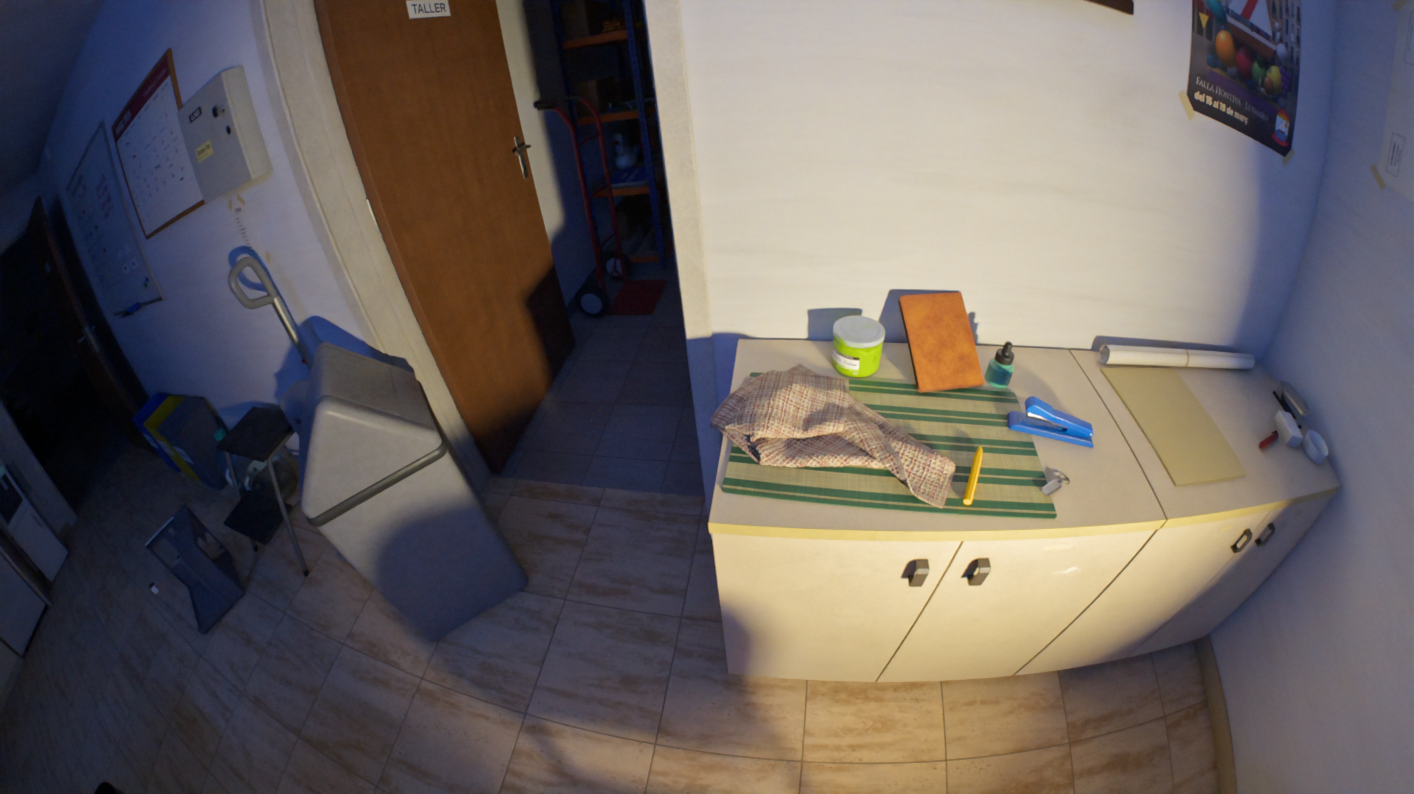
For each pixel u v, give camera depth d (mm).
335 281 1103
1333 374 426
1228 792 382
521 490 1698
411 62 1115
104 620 1037
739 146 764
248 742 864
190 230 1073
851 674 968
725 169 793
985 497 613
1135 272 720
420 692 1098
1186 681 747
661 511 1573
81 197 1033
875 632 809
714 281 935
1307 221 460
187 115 732
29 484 1093
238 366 1477
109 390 1752
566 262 2609
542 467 1782
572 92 2496
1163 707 728
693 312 974
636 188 2719
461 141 1412
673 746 984
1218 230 598
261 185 938
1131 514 532
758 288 928
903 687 1021
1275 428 549
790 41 640
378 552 987
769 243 866
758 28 636
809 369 887
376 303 1180
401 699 1076
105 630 996
